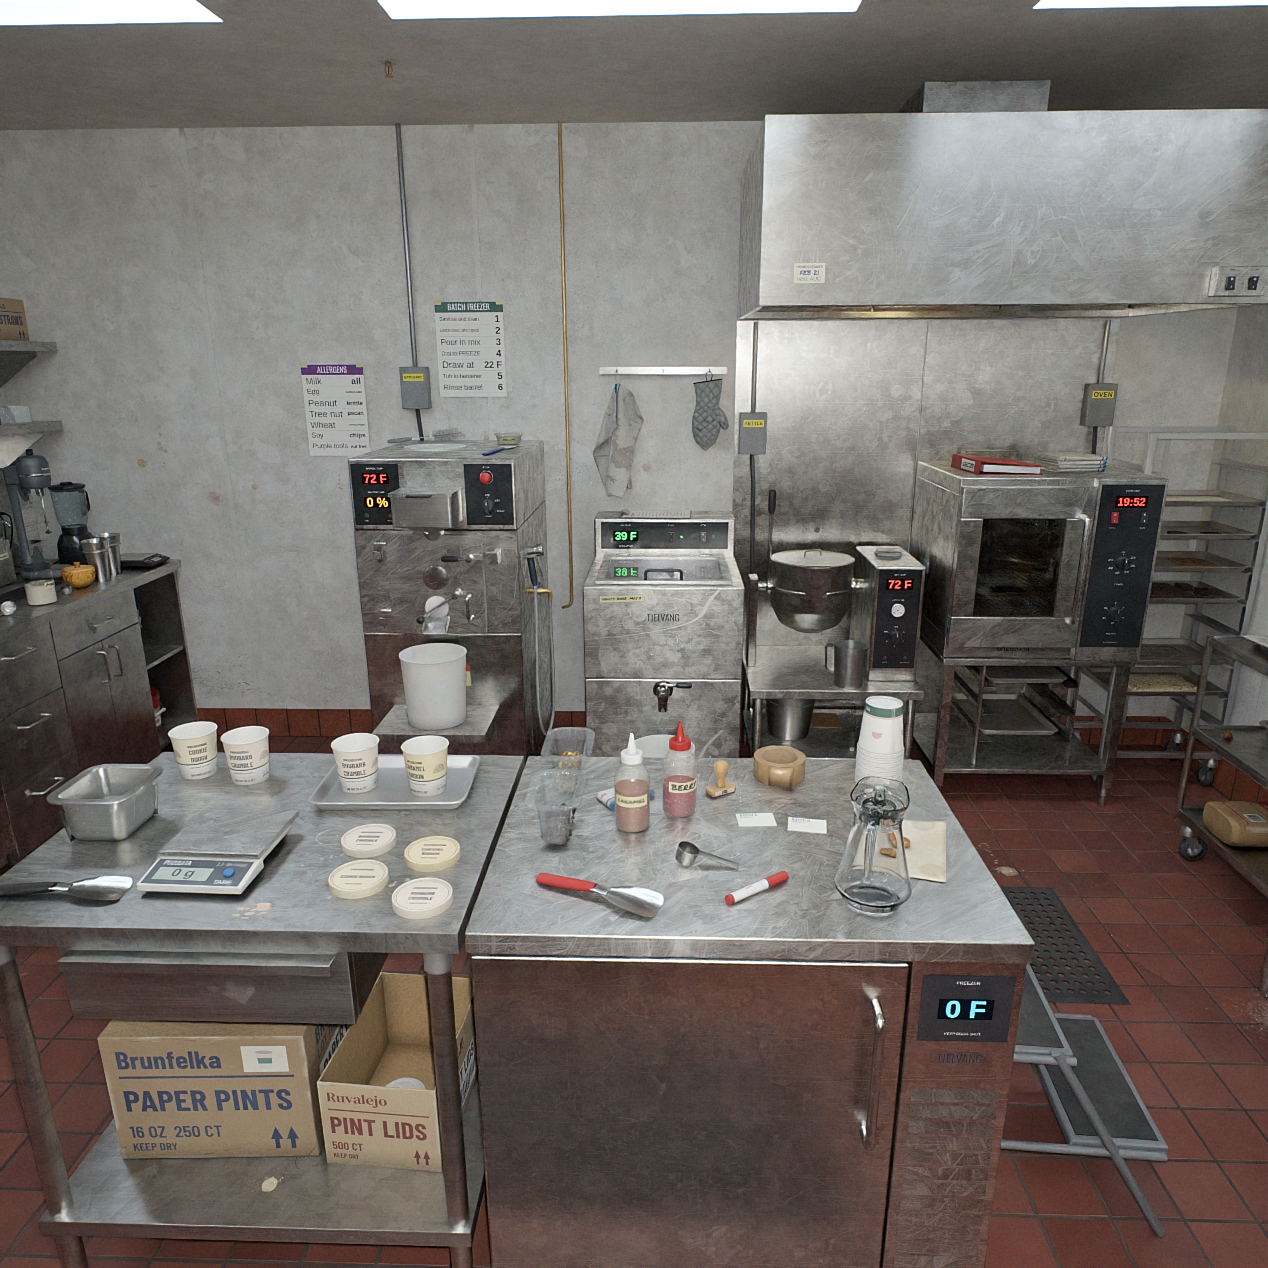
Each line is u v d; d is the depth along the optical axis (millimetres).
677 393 4046
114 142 3825
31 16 2577
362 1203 1755
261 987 1532
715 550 4006
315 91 3297
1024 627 3575
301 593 4374
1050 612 3590
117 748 3862
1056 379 3965
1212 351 3921
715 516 4022
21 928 1504
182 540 4317
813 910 1537
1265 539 3645
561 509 4214
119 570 4019
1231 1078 2383
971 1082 1543
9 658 3193
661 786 1989
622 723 3640
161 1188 1788
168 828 1816
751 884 1585
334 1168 1831
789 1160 1598
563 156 3783
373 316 3993
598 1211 1647
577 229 3863
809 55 2928
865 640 3915
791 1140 1585
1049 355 3937
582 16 2592
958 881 1621
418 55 2915
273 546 4311
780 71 3089
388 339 4019
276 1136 1842
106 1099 2328
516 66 3027
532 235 3876
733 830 1801
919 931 1479
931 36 2761
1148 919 3063
